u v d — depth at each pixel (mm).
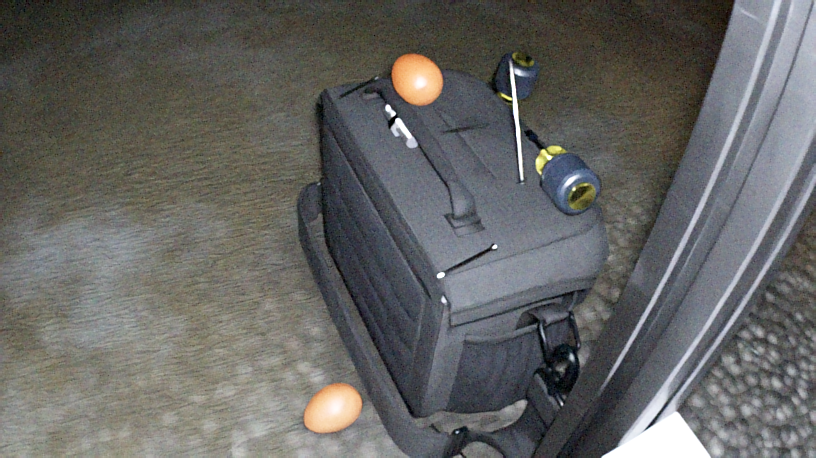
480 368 501
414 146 516
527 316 501
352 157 552
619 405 305
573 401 348
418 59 548
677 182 234
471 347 491
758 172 192
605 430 322
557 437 375
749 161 207
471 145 530
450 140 534
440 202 474
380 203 509
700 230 239
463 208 451
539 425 537
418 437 512
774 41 174
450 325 466
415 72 540
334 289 616
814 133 164
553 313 464
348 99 572
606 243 483
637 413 291
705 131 212
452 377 528
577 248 465
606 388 321
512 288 446
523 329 487
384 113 546
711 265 225
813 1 147
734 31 184
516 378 517
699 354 260
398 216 480
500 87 600
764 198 192
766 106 192
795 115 169
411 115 500
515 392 549
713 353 276
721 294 223
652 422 326
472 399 538
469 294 434
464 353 498
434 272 438
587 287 485
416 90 542
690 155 223
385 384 539
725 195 223
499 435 565
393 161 508
